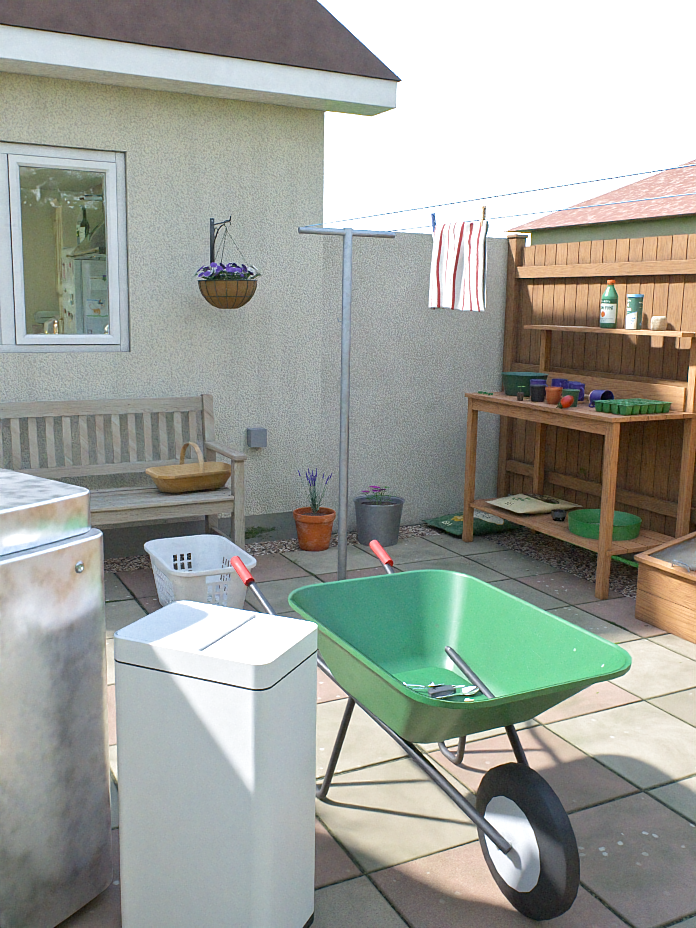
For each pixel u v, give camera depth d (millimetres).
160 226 4737
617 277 4964
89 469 4625
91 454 4766
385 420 5536
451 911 2095
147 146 4642
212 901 1860
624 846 2360
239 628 1936
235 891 1832
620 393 4813
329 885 2189
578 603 4282
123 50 4252
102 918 2052
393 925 2046
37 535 1849
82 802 1995
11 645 1789
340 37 4699
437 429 5717
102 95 4505
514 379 5051
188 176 4760
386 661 2630
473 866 2264
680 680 3419
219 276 4589
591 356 5183
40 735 1872
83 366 4675
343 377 4003
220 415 5053
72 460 4593
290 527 5366
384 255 5352
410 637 2693
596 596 4362
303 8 4587
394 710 2117
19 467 4479
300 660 1869
